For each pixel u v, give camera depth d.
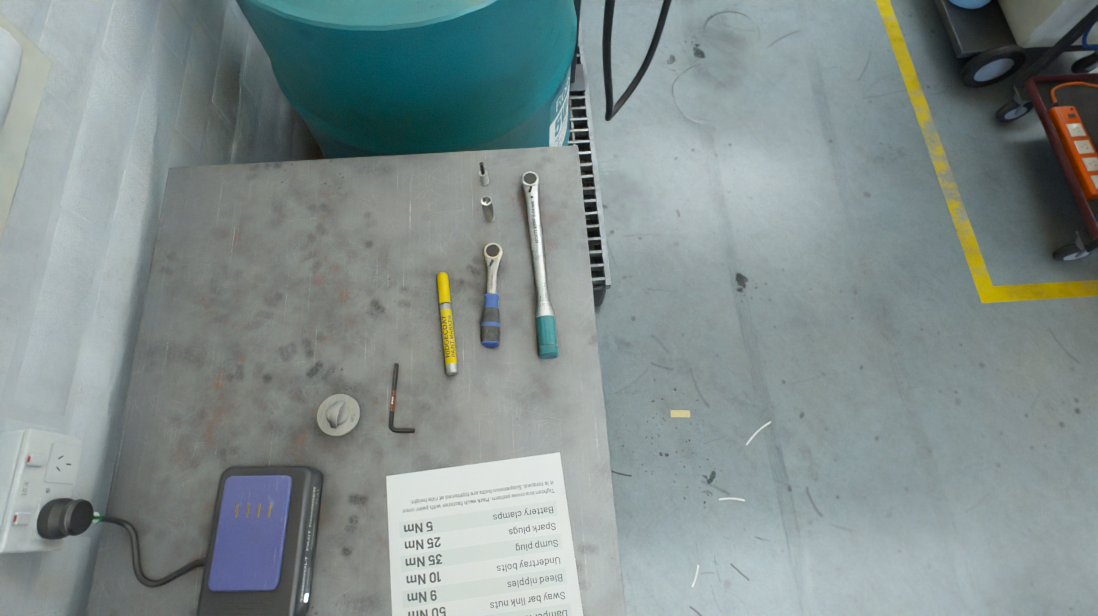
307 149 1.557
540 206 0.856
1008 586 1.490
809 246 1.826
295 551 0.652
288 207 0.856
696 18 2.150
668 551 1.521
